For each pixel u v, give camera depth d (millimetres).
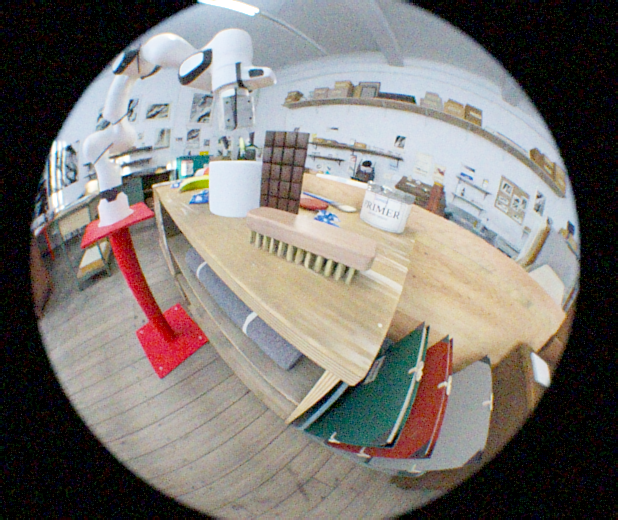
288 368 299
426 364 405
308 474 316
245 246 217
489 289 332
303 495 193
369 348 113
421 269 496
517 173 894
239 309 369
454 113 1171
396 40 749
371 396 377
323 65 2110
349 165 2945
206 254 198
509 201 1201
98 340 473
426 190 1973
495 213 1482
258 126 3931
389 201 331
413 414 259
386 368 456
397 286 189
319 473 322
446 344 379
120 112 167
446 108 1216
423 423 200
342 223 361
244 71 166
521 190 934
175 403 483
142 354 624
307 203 412
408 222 477
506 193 1203
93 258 833
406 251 290
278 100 3204
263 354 353
